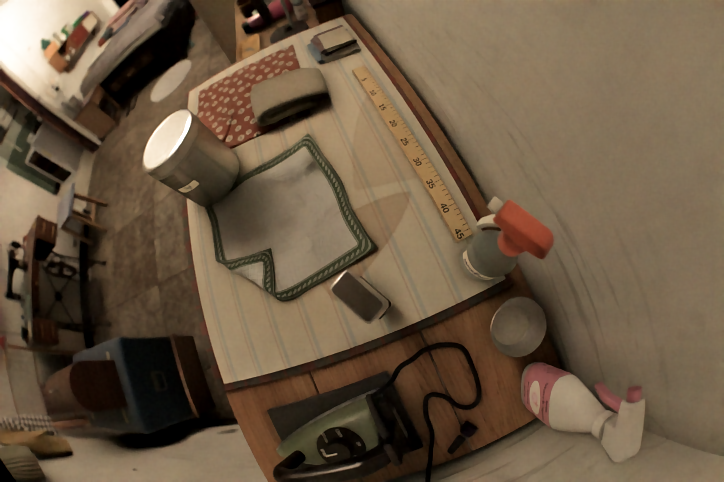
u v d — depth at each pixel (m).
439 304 0.399
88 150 1.948
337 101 0.548
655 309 0.148
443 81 0.425
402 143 0.484
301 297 0.429
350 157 0.498
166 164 0.354
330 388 0.385
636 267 0.170
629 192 0.160
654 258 0.145
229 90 0.622
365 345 0.395
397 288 0.415
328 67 0.590
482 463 0.294
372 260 0.434
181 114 0.389
